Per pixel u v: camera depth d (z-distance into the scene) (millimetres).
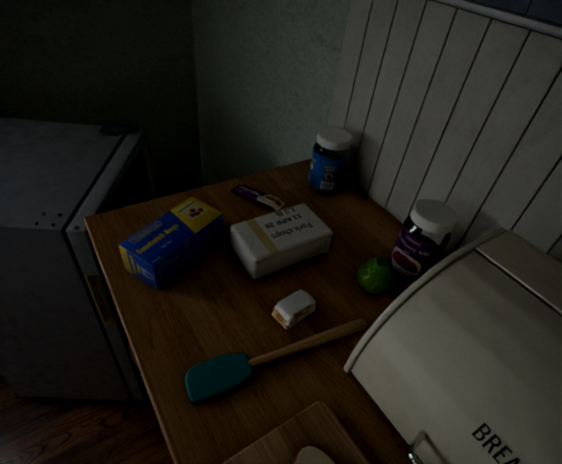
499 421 391
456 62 609
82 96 1408
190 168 1873
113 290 617
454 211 630
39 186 892
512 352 409
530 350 405
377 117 788
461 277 471
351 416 502
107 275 639
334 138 798
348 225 800
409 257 656
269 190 868
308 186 895
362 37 757
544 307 436
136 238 622
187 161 1838
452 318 447
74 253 859
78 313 994
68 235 802
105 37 1331
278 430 463
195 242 658
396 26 683
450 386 425
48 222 805
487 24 552
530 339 412
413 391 453
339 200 865
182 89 1600
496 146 595
